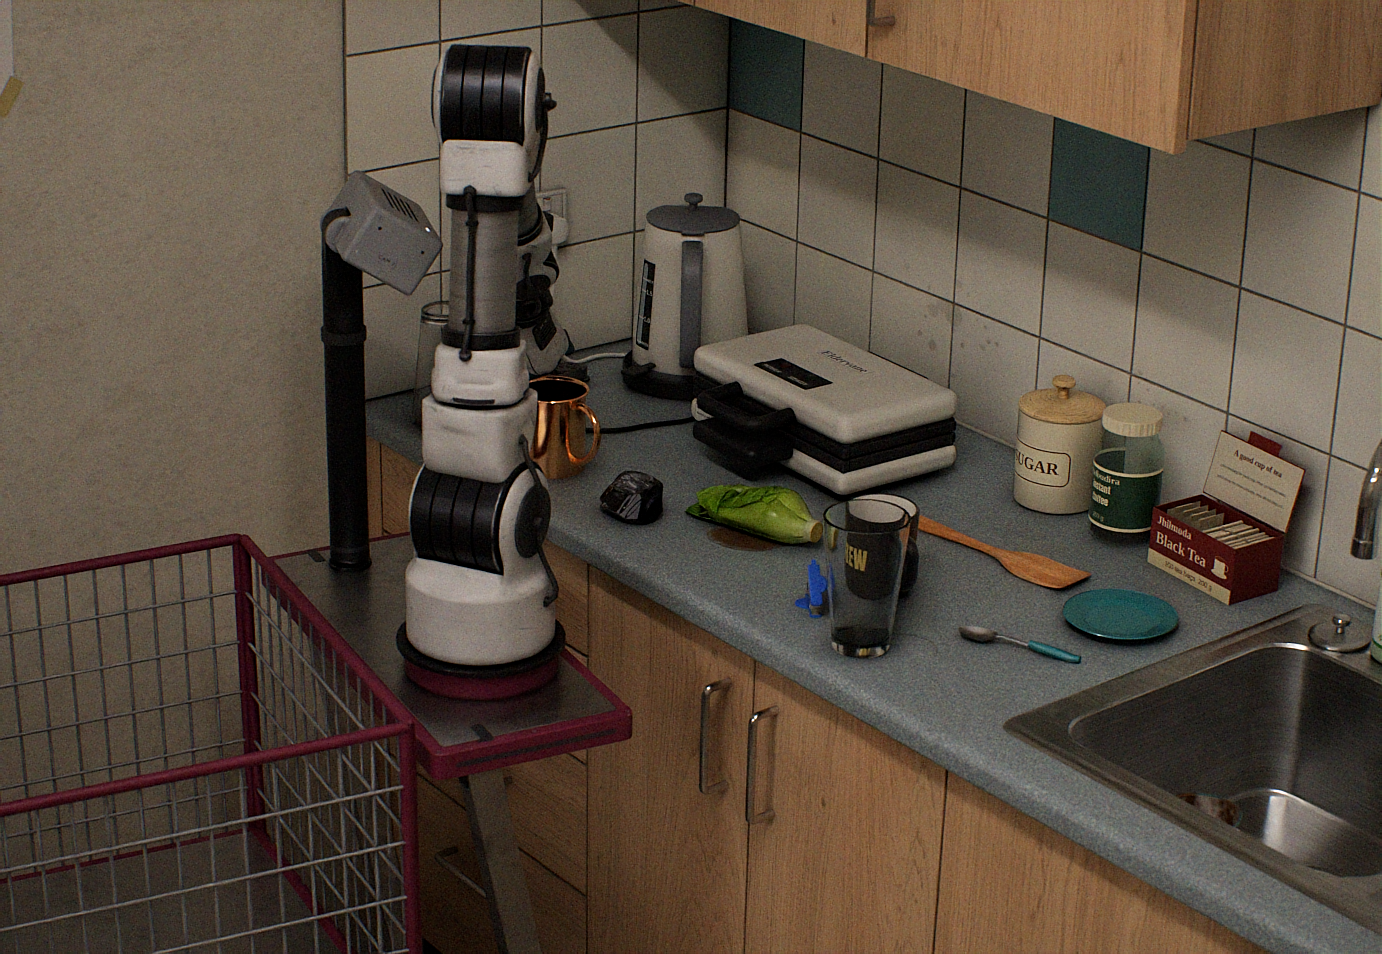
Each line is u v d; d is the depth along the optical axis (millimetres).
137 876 3017
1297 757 2821
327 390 2921
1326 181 2808
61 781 3284
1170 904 2409
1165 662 2744
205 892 2992
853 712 2690
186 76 3074
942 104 3257
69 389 3114
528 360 3080
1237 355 2966
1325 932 2267
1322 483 2908
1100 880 2479
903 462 3142
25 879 2998
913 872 2704
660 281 3384
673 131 3549
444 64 2567
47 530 3156
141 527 3240
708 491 3059
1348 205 2788
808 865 2846
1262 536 2908
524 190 2594
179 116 3086
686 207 3421
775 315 3616
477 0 3284
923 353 3393
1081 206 3109
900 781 2687
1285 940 2272
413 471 3326
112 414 3162
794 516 2986
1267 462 2923
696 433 3199
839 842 2793
